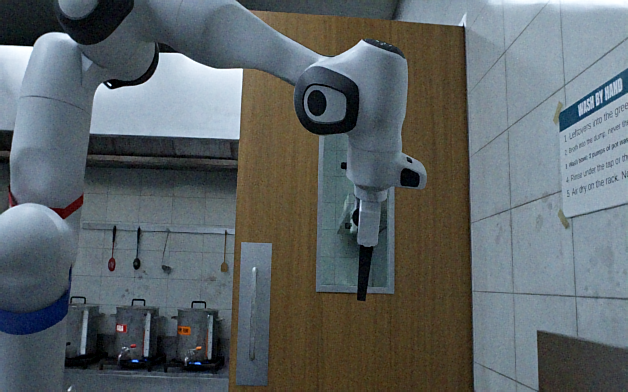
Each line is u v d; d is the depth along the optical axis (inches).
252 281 60.06
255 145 64.39
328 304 62.20
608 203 34.52
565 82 40.99
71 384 132.47
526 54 48.58
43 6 129.26
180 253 156.06
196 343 136.73
